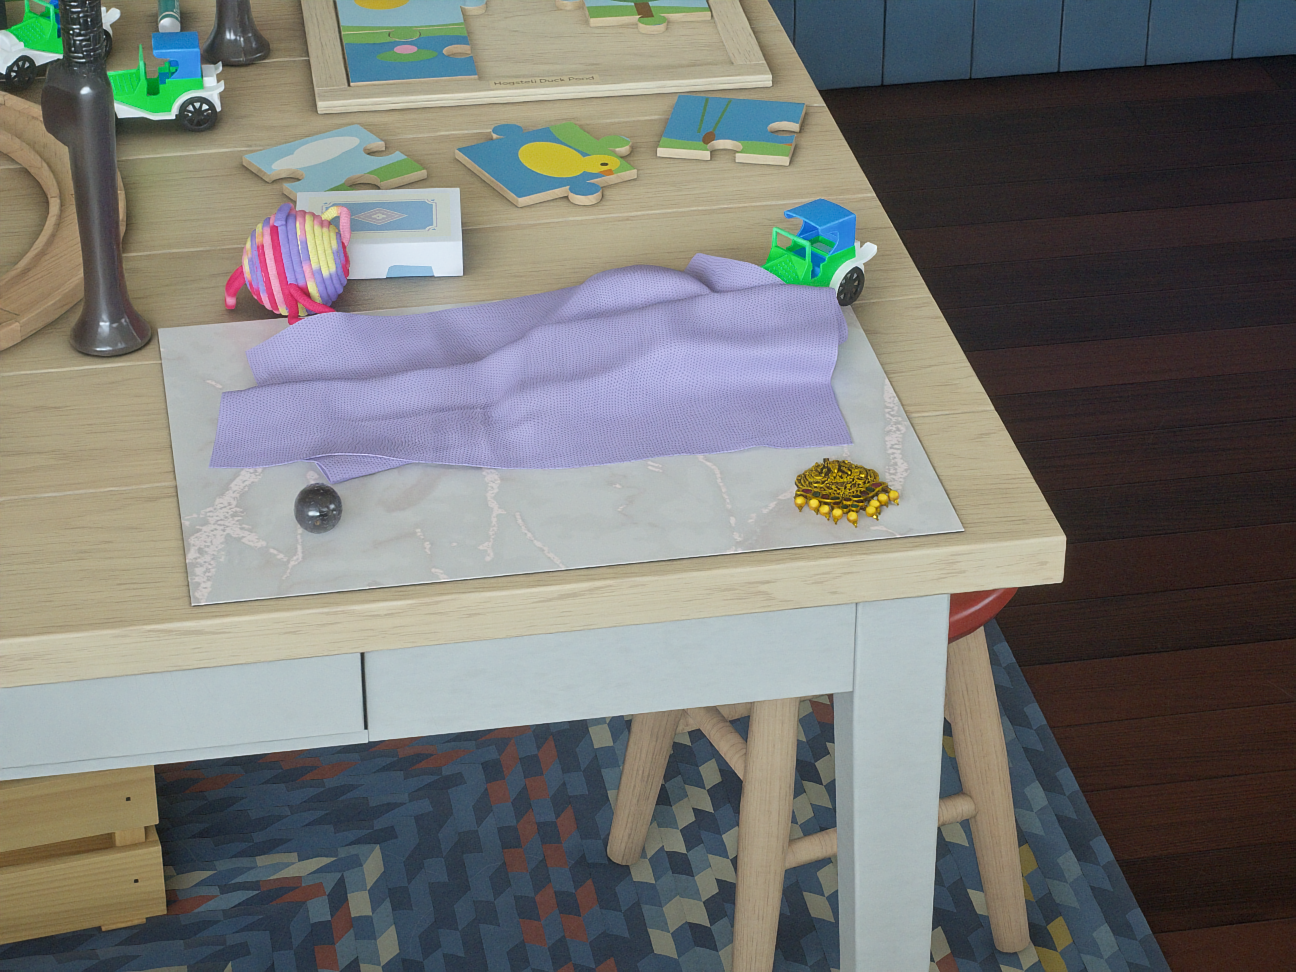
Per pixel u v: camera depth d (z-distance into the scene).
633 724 2.270
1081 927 2.277
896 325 1.865
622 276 1.854
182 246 1.949
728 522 1.680
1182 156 3.350
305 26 2.216
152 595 1.624
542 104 2.122
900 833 1.805
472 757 2.449
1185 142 3.378
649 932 2.275
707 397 1.788
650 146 2.068
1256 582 2.664
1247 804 2.407
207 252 1.943
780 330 1.803
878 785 1.785
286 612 1.612
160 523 1.682
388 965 2.242
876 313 1.877
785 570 1.651
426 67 2.147
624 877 2.327
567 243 1.953
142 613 1.610
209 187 2.018
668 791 2.410
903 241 3.186
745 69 2.149
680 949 2.256
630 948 2.255
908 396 1.795
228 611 1.612
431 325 1.856
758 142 2.059
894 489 1.708
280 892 2.310
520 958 2.248
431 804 2.398
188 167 2.042
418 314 1.864
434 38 2.188
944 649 1.748
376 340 1.834
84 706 1.665
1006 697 2.516
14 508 1.695
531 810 2.396
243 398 1.767
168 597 1.623
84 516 1.688
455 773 2.430
